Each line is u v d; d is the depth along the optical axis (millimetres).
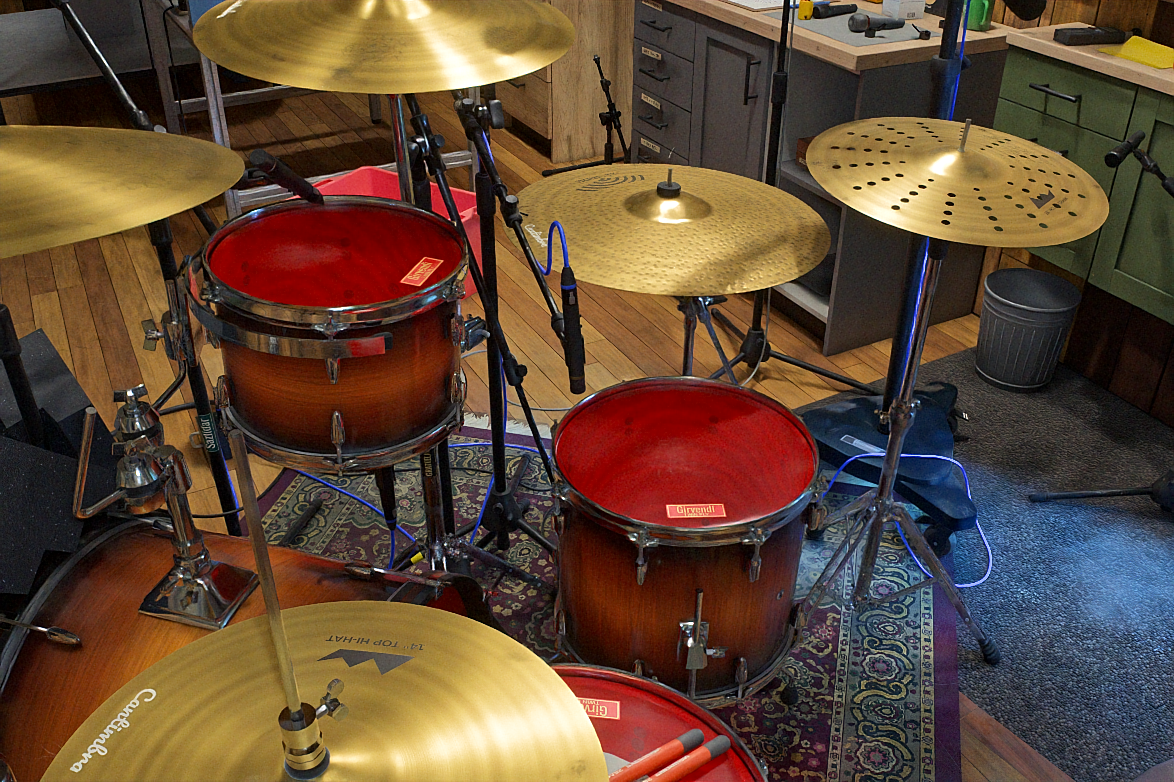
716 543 1319
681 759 1004
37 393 1600
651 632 1419
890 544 2327
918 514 2416
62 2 1573
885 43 2665
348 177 3416
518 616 2135
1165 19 2460
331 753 622
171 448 1242
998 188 1539
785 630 1532
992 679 2004
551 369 2971
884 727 1898
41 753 1264
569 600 1514
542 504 2442
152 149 713
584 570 1438
